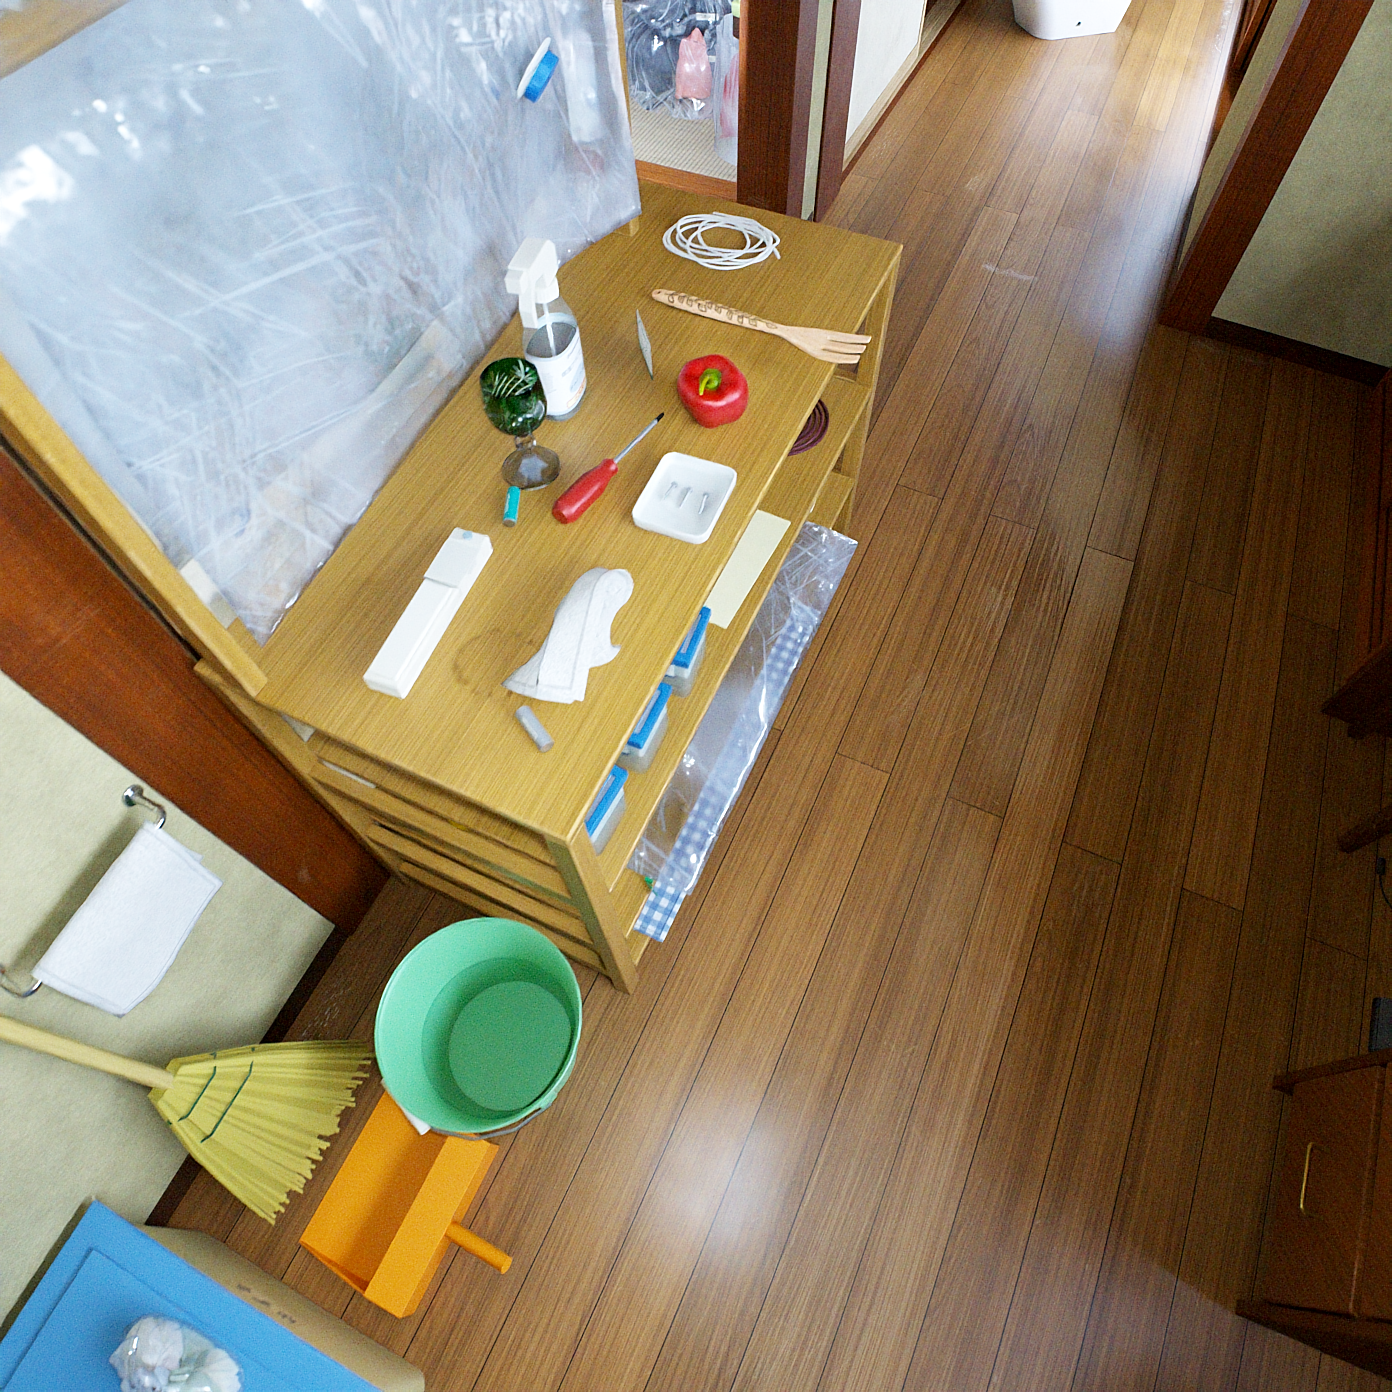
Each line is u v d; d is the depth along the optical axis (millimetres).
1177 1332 1156
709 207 1296
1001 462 1972
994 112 2752
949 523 1884
